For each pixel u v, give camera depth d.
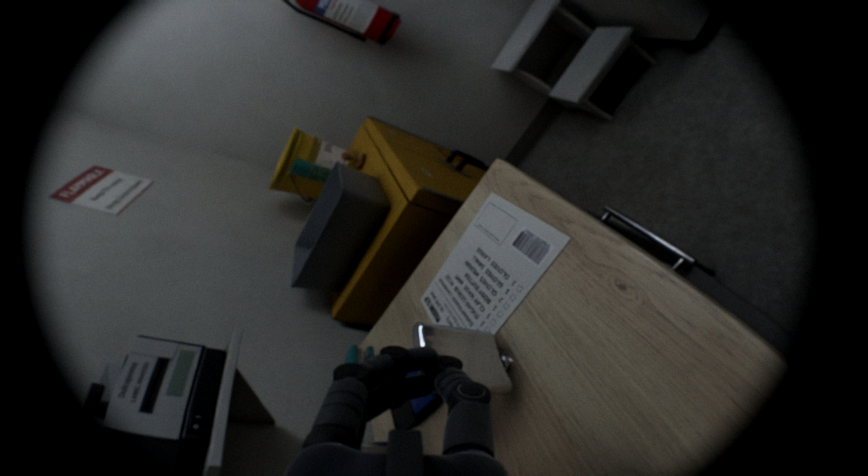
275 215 1.257
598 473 0.276
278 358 0.713
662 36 1.210
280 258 1.037
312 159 1.152
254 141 1.529
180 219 0.977
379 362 0.237
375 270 0.805
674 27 1.087
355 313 0.876
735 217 0.940
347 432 0.170
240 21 1.229
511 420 0.382
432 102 1.620
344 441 0.160
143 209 0.933
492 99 1.679
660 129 1.252
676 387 0.255
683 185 1.114
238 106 1.422
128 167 1.081
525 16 1.424
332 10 1.165
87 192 0.867
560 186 1.616
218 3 1.167
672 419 0.247
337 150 1.227
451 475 0.137
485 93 1.652
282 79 1.403
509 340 0.431
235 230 1.059
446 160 1.203
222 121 1.441
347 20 1.204
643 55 1.320
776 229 0.829
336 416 0.175
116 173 1.015
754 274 0.849
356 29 1.246
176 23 1.166
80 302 0.587
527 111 1.761
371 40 1.394
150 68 1.236
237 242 1.009
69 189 0.836
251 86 1.388
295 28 1.296
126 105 1.290
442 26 1.423
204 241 0.942
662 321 0.286
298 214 1.345
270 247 1.064
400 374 0.249
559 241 0.417
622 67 1.504
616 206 1.323
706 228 1.007
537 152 1.841
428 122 1.674
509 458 0.362
